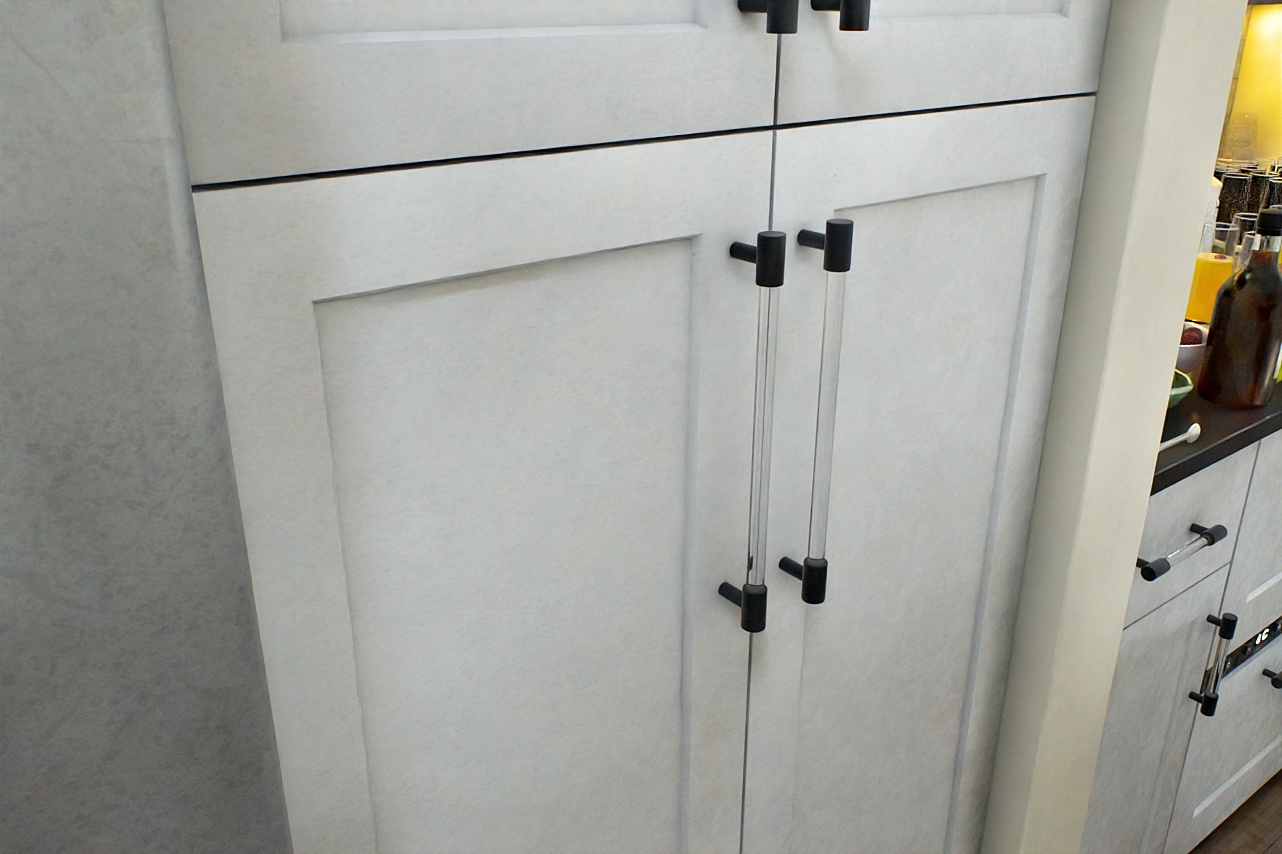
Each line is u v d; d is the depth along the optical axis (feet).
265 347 1.827
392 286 1.938
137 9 1.128
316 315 1.890
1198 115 3.203
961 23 2.670
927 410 3.119
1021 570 3.711
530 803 2.593
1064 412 3.468
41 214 1.129
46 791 1.319
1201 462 4.183
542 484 2.319
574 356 2.268
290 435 1.903
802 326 2.645
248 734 1.469
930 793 3.841
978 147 2.860
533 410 2.244
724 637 2.822
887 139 2.631
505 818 2.556
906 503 3.197
